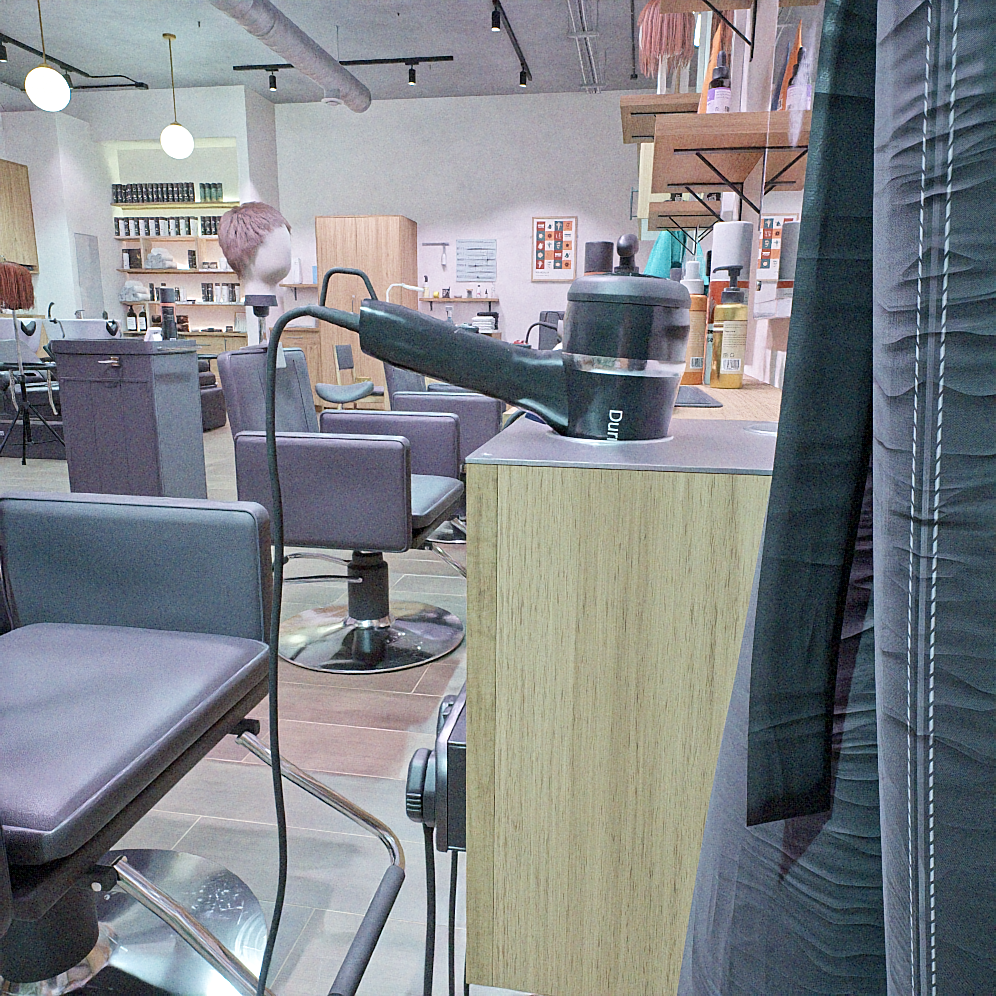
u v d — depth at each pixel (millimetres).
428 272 8395
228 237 2136
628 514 432
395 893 1060
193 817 1505
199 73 7322
